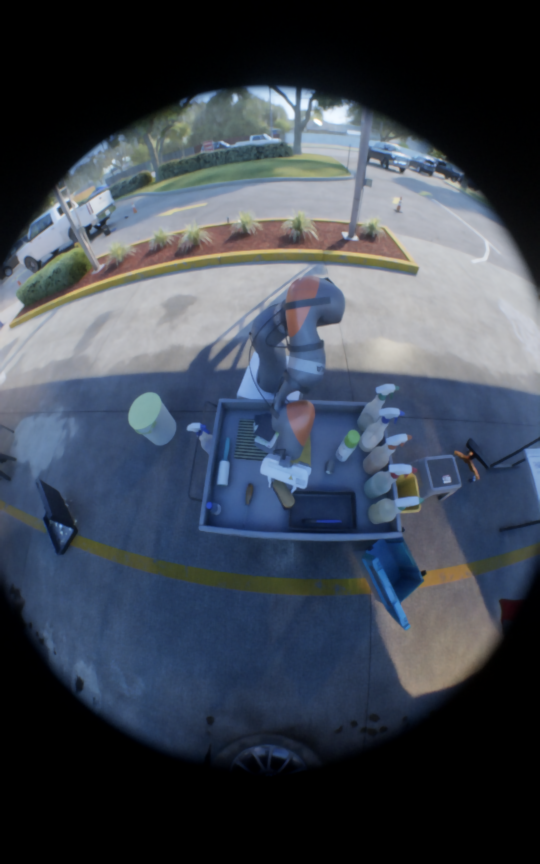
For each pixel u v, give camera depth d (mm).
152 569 1484
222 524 927
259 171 7538
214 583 1434
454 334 2382
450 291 2866
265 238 3599
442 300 2732
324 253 3140
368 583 1337
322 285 580
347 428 1084
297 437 740
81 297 3704
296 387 692
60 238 5683
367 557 1074
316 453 1039
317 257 3202
